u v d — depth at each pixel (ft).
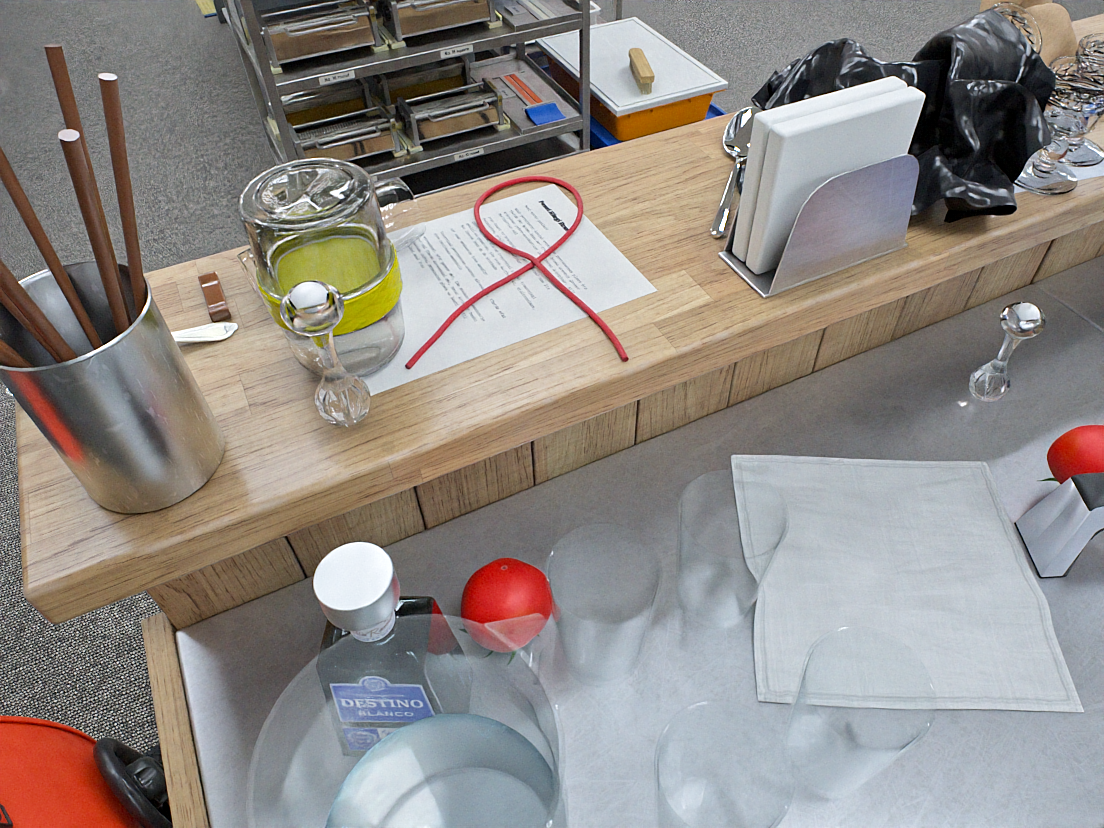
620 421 2.156
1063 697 1.751
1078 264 2.813
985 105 2.024
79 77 10.434
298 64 6.639
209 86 10.214
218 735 1.713
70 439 1.339
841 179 1.756
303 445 1.619
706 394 2.263
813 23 11.401
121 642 5.037
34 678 4.878
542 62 10.595
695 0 11.996
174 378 1.403
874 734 1.705
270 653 1.840
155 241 7.941
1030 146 2.019
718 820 1.593
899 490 2.137
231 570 1.836
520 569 1.748
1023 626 1.864
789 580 1.955
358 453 1.603
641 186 2.256
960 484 2.148
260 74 6.525
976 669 1.796
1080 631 1.861
